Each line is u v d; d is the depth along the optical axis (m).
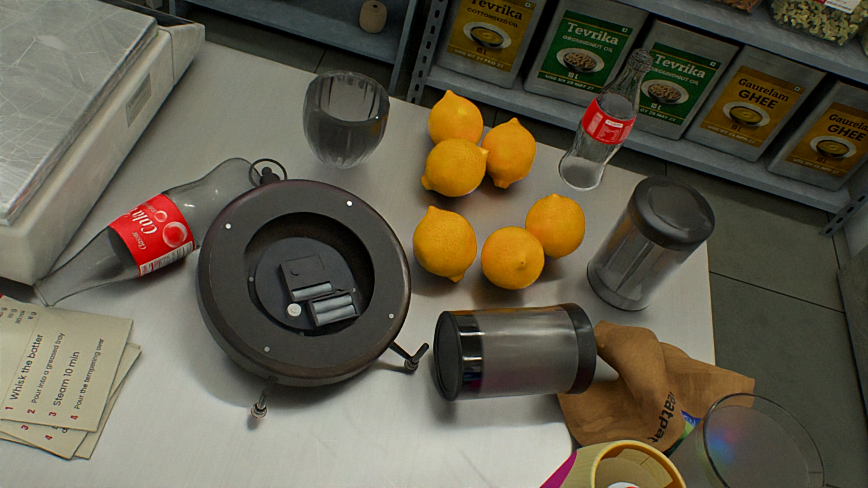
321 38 2.063
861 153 2.043
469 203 0.781
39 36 0.644
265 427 0.582
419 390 0.633
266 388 0.575
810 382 1.853
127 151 0.694
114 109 0.640
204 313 0.580
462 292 0.707
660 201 0.665
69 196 0.600
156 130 0.745
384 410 0.614
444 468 0.594
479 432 0.621
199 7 2.213
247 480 0.553
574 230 0.710
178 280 0.645
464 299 0.703
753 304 1.975
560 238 0.709
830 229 2.195
